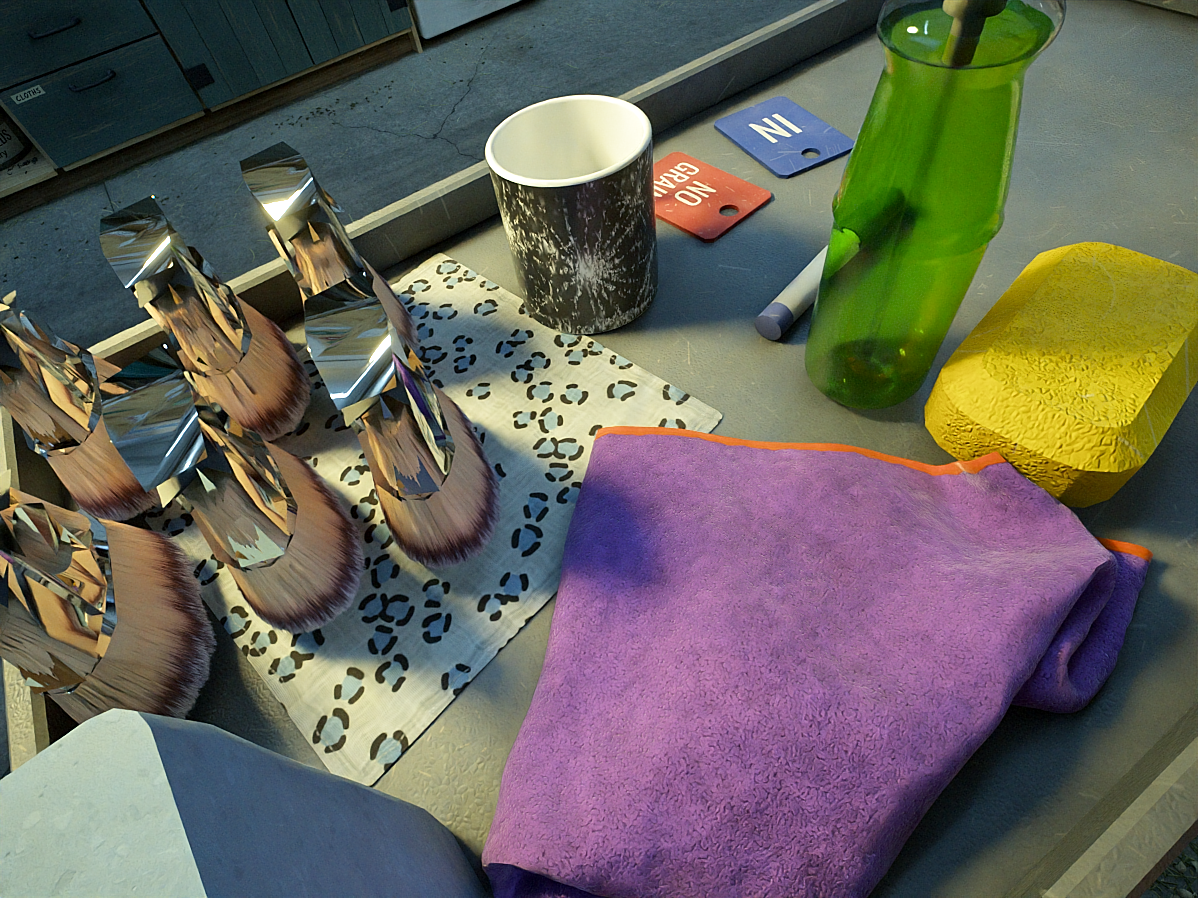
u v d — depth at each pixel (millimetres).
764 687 219
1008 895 201
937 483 289
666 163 461
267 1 2143
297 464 301
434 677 269
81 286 1892
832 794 204
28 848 97
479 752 251
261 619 281
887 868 206
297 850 122
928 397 320
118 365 376
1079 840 196
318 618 271
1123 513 273
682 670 232
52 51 1935
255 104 2374
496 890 216
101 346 371
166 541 304
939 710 213
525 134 351
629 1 2553
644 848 198
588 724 235
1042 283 287
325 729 263
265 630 292
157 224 290
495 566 295
